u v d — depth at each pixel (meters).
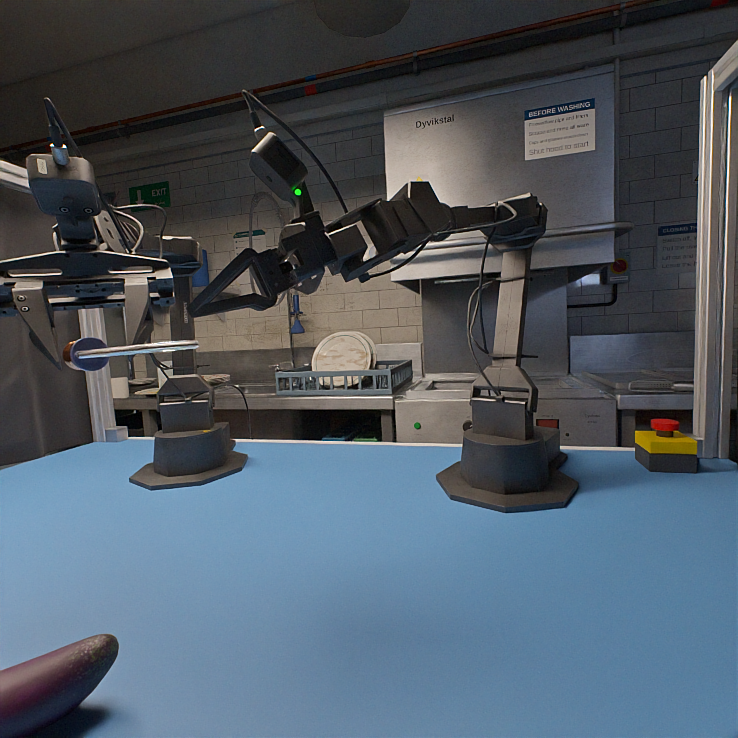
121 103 2.482
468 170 1.328
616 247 1.848
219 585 0.424
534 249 1.301
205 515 0.595
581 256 1.269
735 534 0.470
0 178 0.859
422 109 1.346
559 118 1.245
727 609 0.351
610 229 1.183
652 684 0.283
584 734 0.251
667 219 1.812
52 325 0.380
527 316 1.927
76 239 0.389
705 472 0.660
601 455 0.770
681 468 0.661
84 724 0.275
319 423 1.961
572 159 1.248
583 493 0.604
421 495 0.627
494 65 1.931
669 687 0.280
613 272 1.826
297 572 0.440
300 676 0.305
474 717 0.266
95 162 2.517
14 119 2.708
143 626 0.368
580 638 0.328
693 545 0.452
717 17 1.696
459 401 1.401
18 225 0.950
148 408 1.749
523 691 0.283
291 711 0.277
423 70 2.015
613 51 1.757
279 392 1.695
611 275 1.832
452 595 0.389
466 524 0.527
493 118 1.293
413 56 1.970
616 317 1.904
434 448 0.871
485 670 0.302
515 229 0.647
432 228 0.447
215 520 0.577
